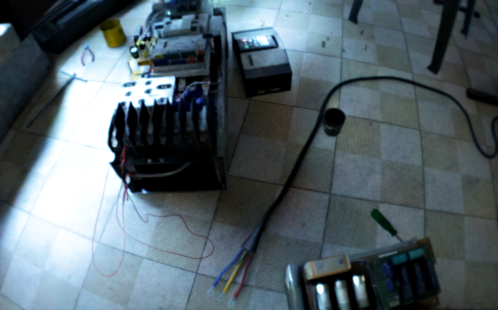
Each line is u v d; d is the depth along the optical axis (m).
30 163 1.036
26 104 1.216
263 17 1.424
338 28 1.360
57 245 0.858
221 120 0.830
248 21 1.410
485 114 1.052
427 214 0.852
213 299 0.768
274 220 0.883
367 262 0.566
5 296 0.752
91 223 0.899
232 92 1.158
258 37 1.128
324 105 1.087
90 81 1.254
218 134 0.824
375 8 1.465
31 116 1.172
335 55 1.252
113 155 0.806
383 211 0.872
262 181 0.953
